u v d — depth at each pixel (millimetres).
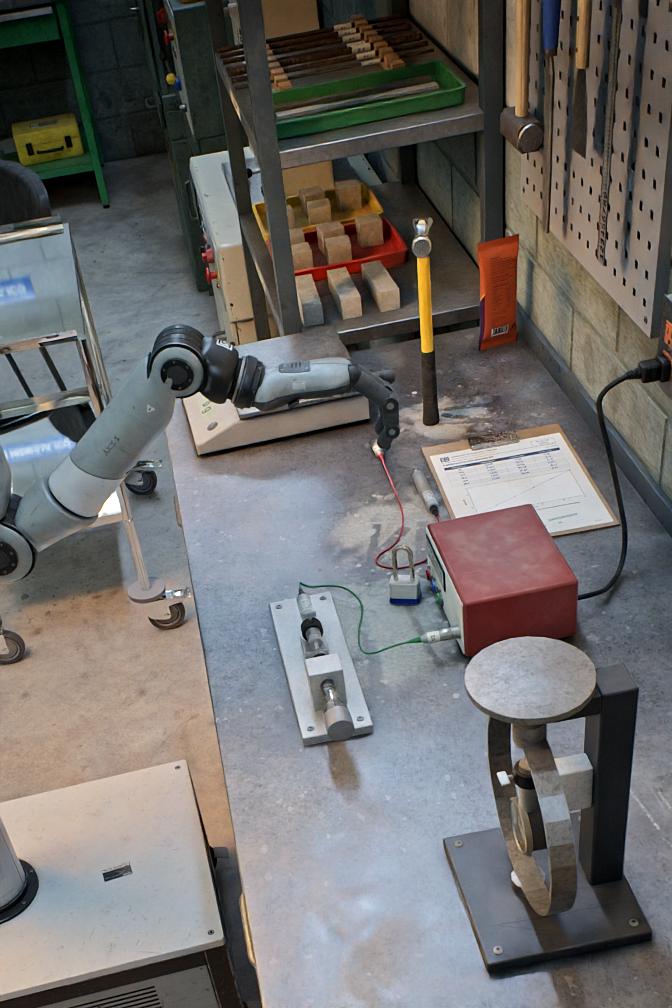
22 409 3429
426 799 1395
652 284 1595
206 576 1795
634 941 1206
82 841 2184
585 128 1635
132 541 2946
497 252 2105
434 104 2159
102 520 2902
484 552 1584
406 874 1315
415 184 2890
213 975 2034
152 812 2217
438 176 2697
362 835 1366
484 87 2098
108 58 5870
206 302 4710
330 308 2431
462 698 1519
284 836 1380
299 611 1607
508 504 1828
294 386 1491
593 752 1134
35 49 5800
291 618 1667
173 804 2225
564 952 1200
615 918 1217
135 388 1487
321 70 2389
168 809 2217
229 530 1882
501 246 2106
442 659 1581
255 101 2053
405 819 1376
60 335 2582
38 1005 1987
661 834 1313
